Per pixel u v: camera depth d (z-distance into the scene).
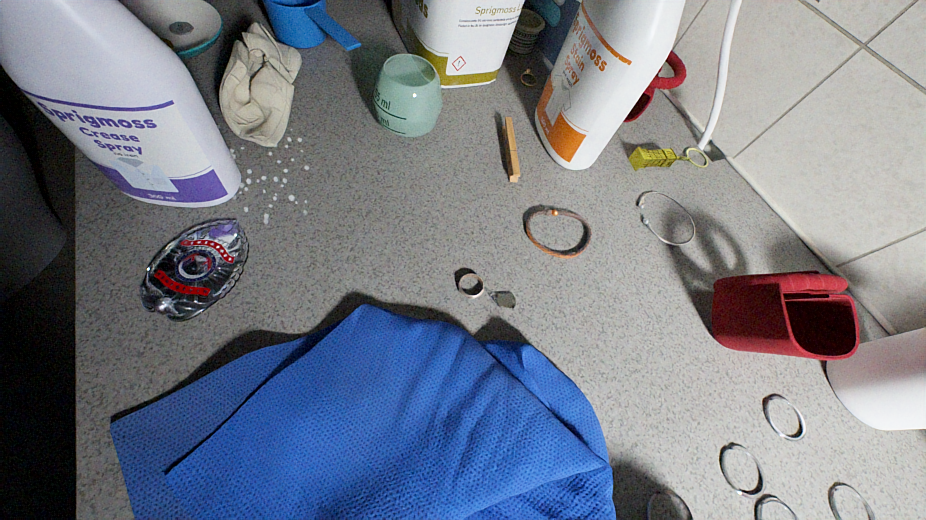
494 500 0.200
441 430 0.219
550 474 0.206
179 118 0.216
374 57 0.407
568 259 0.320
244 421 0.211
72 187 1.222
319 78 0.375
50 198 1.190
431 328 0.251
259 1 0.419
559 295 0.301
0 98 1.337
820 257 0.374
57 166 1.248
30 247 1.026
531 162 0.371
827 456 0.275
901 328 0.338
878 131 0.316
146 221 0.269
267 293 0.260
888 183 0.320
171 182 0.251
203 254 0.260
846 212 0.350
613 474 0.242
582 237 0.335
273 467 0.206
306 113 0.349
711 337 0.307
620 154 0.401
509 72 0.438
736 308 0.281
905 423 0.272
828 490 0.262
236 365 0.222
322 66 0.385
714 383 0.287
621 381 0.275
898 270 0.329
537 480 0.205
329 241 0.288
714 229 0.370
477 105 0.398
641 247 0.342
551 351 0.276
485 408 0.222
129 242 0.260
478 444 0.212
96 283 0.243
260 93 0.319
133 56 0.186
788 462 0.267
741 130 0.410
